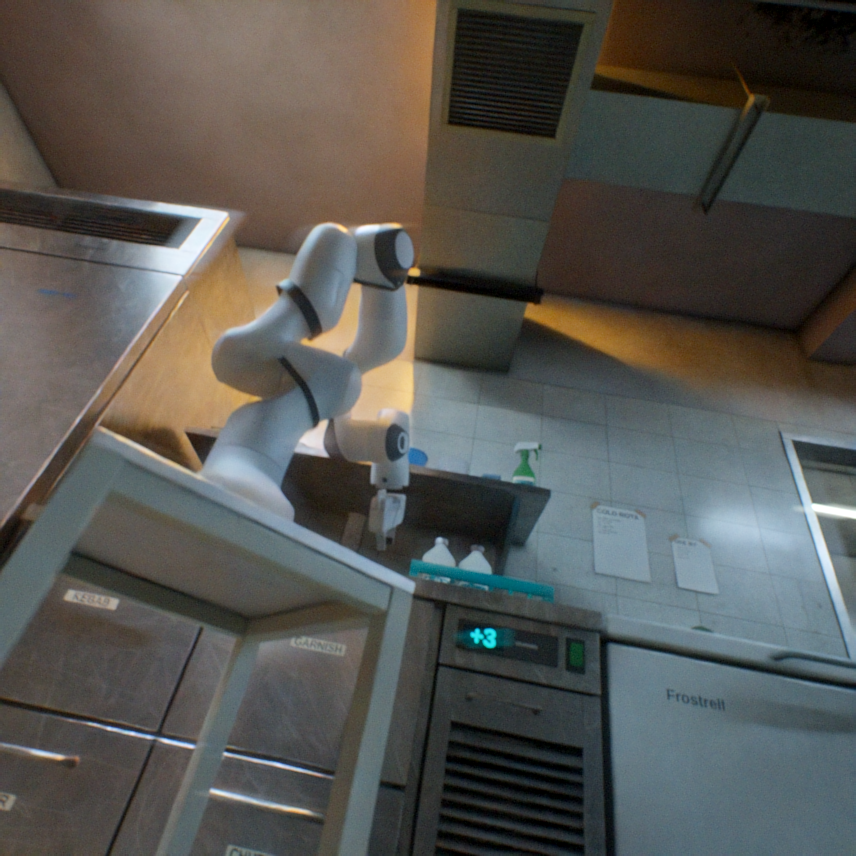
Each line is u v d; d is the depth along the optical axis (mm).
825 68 1885
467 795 897
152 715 935
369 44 2081
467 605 1073
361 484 1810
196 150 2579
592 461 2223
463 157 1723
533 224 1867
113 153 2674
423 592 1080
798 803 912
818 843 880
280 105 2333
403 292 1089
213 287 1830
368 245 968
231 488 600
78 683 960
